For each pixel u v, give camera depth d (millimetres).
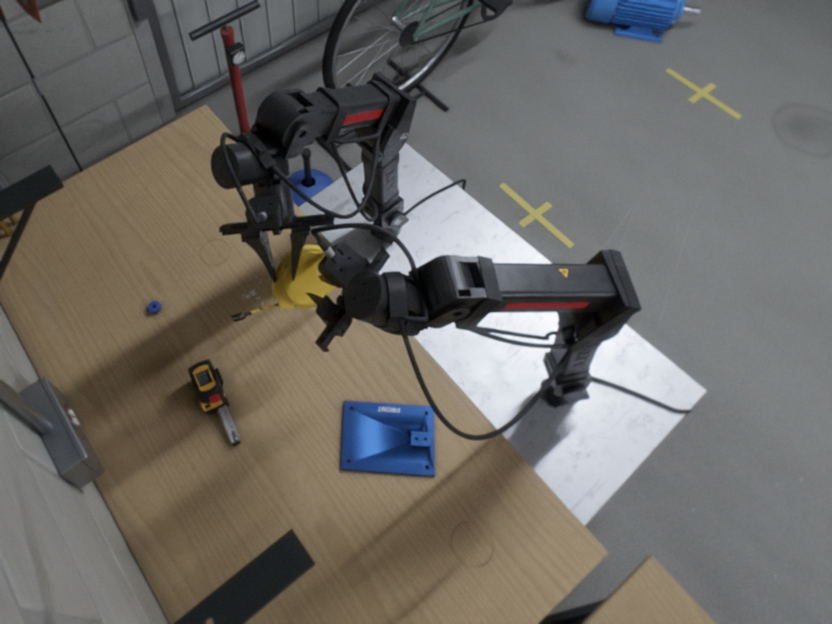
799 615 1636
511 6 2898
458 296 807
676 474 1825
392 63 2714
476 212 1497
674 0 2622
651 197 2325
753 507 1772
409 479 1125
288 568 541
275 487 1127
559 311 890
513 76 2669
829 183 2327
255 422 1189
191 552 1078
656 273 2163
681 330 2053
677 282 2142
